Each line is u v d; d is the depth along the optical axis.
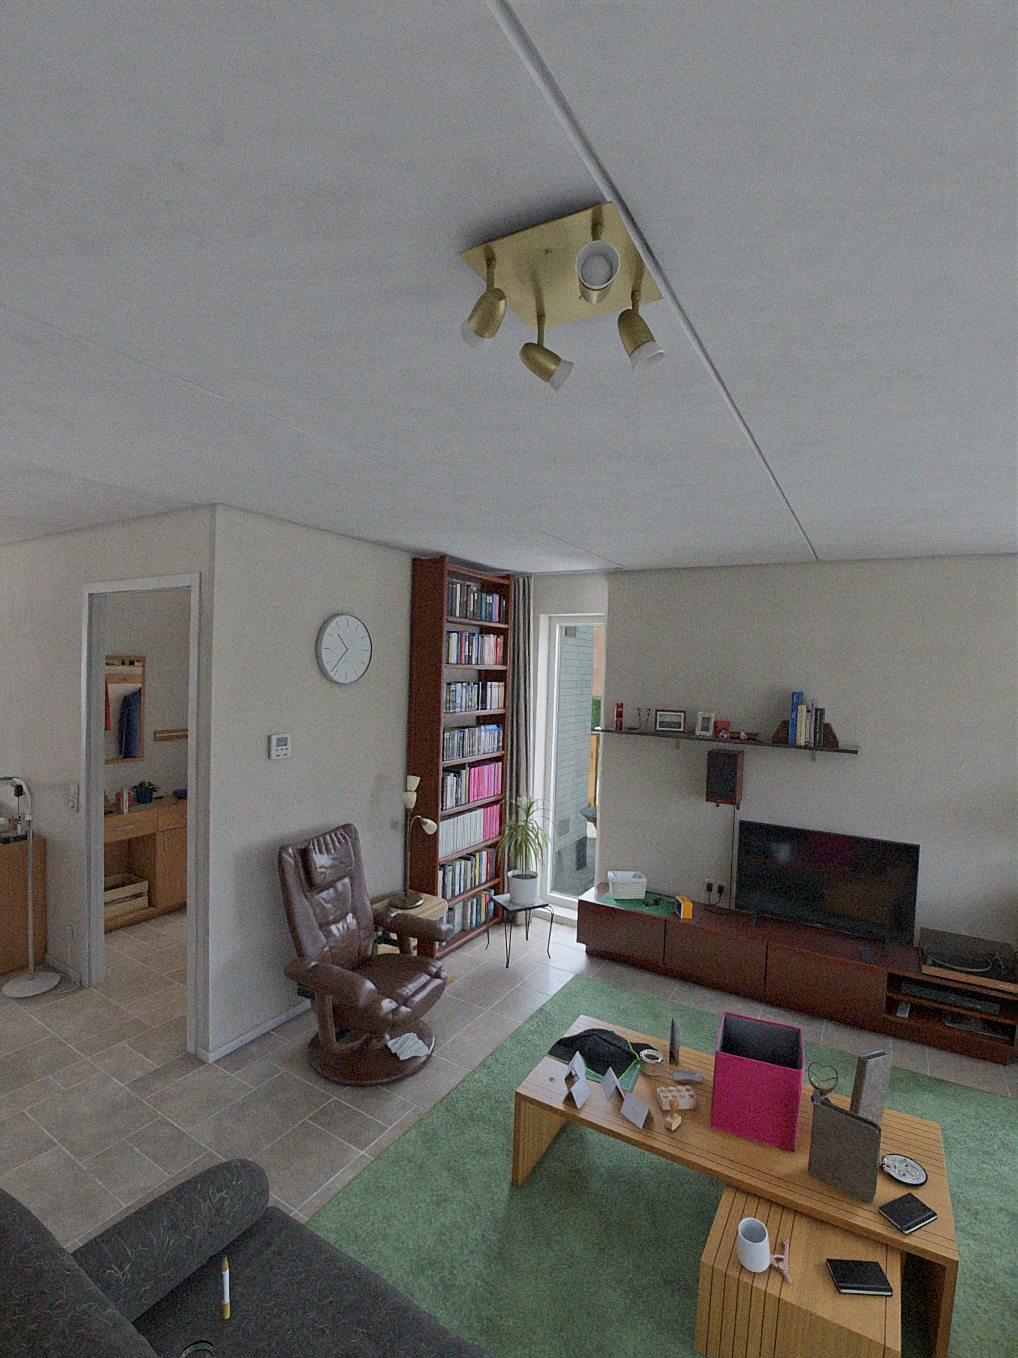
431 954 3.956
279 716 3.188
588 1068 2.382
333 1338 1.338
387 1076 2.809
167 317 1.272
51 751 3.705
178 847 4.599
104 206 0.945
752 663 3.989
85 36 0.667
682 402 1.621
